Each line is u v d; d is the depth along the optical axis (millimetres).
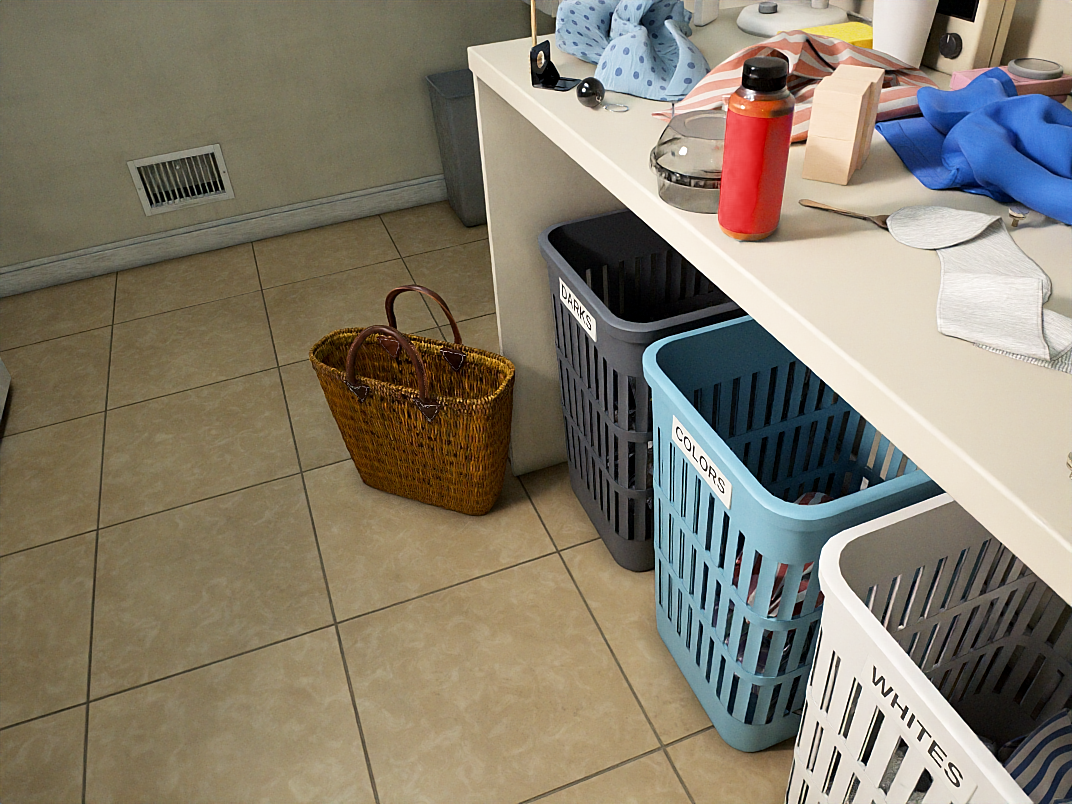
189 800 1269
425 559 1641
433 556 1646
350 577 1614
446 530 1700
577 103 1023
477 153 2636
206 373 2198
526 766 1289
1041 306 587
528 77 1120
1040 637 1134
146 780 1298
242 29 2425
